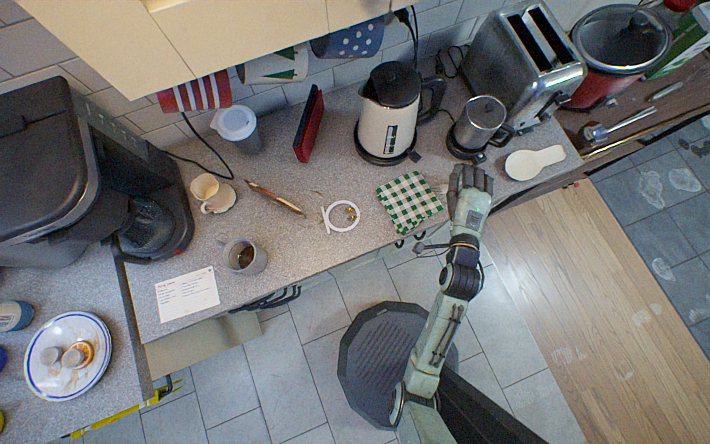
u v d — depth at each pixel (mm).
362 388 1255
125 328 705
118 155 579
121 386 675
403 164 798
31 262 660
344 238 751
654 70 947
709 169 1749
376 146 729
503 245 1657
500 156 800
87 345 680
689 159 1766
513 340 1536
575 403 1460
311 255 742
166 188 746
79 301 722
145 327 705
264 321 1577
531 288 1598
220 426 1459
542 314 1564
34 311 716
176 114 729
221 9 241
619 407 1453
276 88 777
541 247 1651
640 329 1539
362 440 1435
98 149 512
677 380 1478
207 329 1048
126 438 1452
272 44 288
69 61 529
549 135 813
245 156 811
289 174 796
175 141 812
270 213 770
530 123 775
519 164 785
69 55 520
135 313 714
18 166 449
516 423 586
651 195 1716
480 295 1593
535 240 1661
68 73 547
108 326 707
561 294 1588
